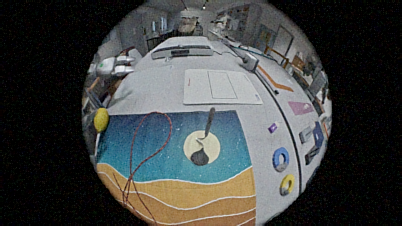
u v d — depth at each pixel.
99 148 0.128
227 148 0.212
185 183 0.154
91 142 0.128
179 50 0.457
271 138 0.236
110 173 0.103
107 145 0.151
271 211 0.083
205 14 4.007
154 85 0.320
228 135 0.233
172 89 0.316
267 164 0.187
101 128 0.146
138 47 1.643
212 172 0.175
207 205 0.124
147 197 0.109
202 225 0.081
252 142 0.226
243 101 0.294
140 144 0.188
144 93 0.293
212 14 4.026
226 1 1.440
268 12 0.830
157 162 0.172
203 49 0.493
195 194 0.140
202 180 0.162
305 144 0.218
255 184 0.155
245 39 1.943
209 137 0.226
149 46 2.906
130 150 0.171
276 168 0.169
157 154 0.183
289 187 0.119
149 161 0.168
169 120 0.236
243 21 1.710
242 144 0.221
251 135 0.239
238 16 1.804
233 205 0.122
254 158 0.199
